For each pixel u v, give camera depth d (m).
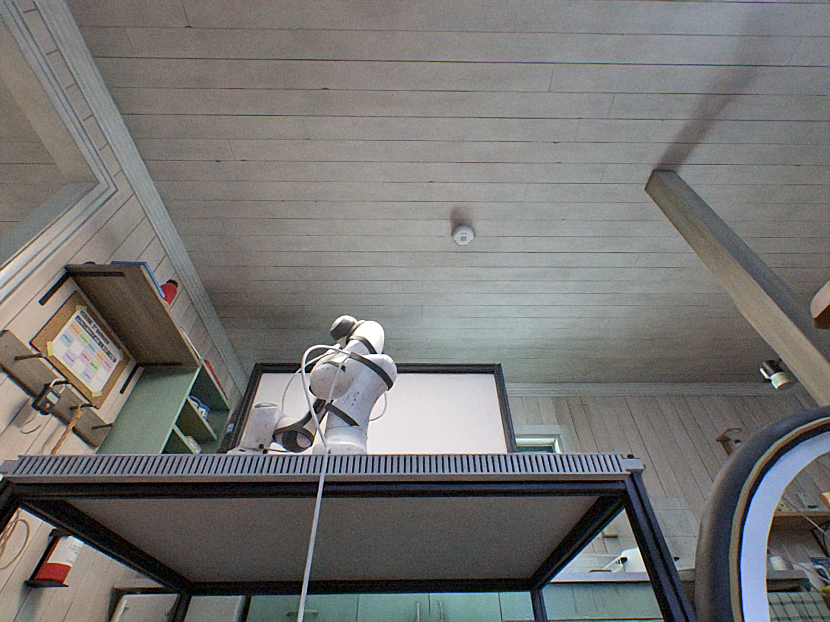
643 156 1.828
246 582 1.444
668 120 1.719
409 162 1.832
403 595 1.691
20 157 1.790
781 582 1.760
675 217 1.706
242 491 0.798
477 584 1.463
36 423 1.353
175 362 1.848
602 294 2.422
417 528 1.077
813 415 0.514
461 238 2.070
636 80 1.609
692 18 1.468
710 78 1.608
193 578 1.411
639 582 1.737
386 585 1.455
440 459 0.810
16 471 0.774
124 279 1.500
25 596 1.315
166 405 1.760
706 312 2.544
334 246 2.150
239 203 1.964
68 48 1.456
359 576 1.425
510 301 2.452
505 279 2.328
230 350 2.694
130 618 1.604
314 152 1.794
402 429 1.931
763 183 1.930
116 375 1.706
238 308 2.460
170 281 1.806
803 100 1.670
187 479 0.787
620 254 2.214
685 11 1.453
